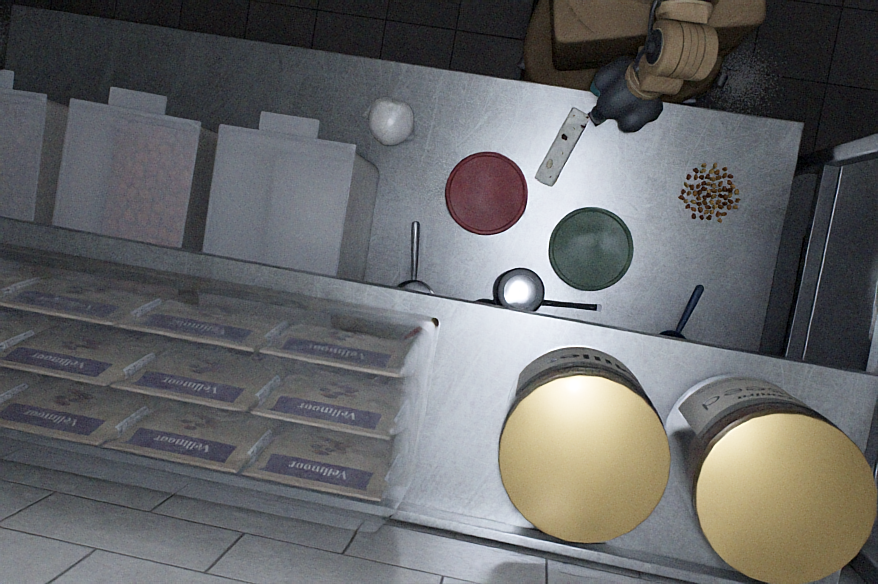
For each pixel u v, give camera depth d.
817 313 1.395
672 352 0.918
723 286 1.450
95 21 1.562
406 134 1.462
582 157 1.467
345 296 0.959
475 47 2.368
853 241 1.382
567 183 1.473
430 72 1.491
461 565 0.851
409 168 1.505
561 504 0.741
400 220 1.512
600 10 1.490
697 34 1.050
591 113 1.224
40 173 1.331
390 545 0.872
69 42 1.570
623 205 1.463
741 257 1.444
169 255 0.982
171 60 1.548
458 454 0.953
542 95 1.469
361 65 1.505
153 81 1.554
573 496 0.739
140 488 0.911
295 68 1.520
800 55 2.264
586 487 0.737
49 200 1.368
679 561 0.923
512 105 1.477
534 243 1.486
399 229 1.514
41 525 0.781
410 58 2.392
